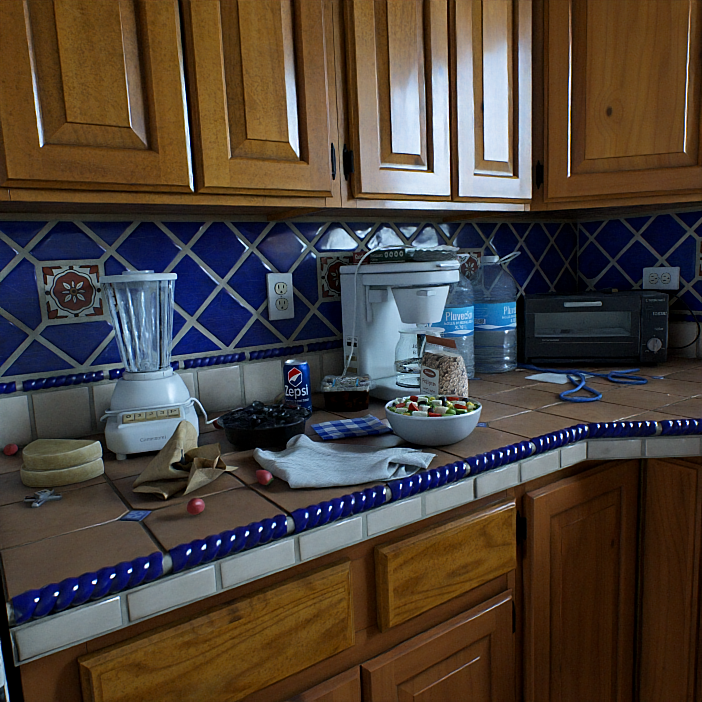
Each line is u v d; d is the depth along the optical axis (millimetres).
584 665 1249
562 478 1175
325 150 1108
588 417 1187
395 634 961
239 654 777
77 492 902
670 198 1411
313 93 1082
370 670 911
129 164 916
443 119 1262
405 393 1339
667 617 1290
